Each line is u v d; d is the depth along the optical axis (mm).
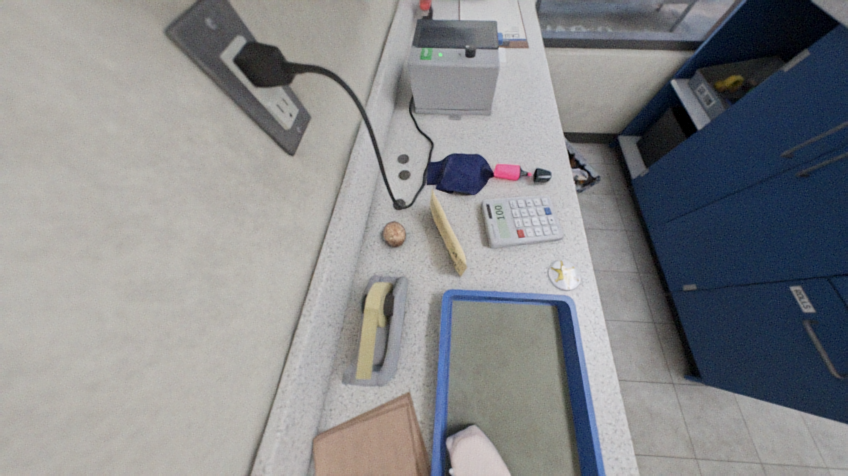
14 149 92
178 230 148
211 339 172
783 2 872
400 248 367
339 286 304
